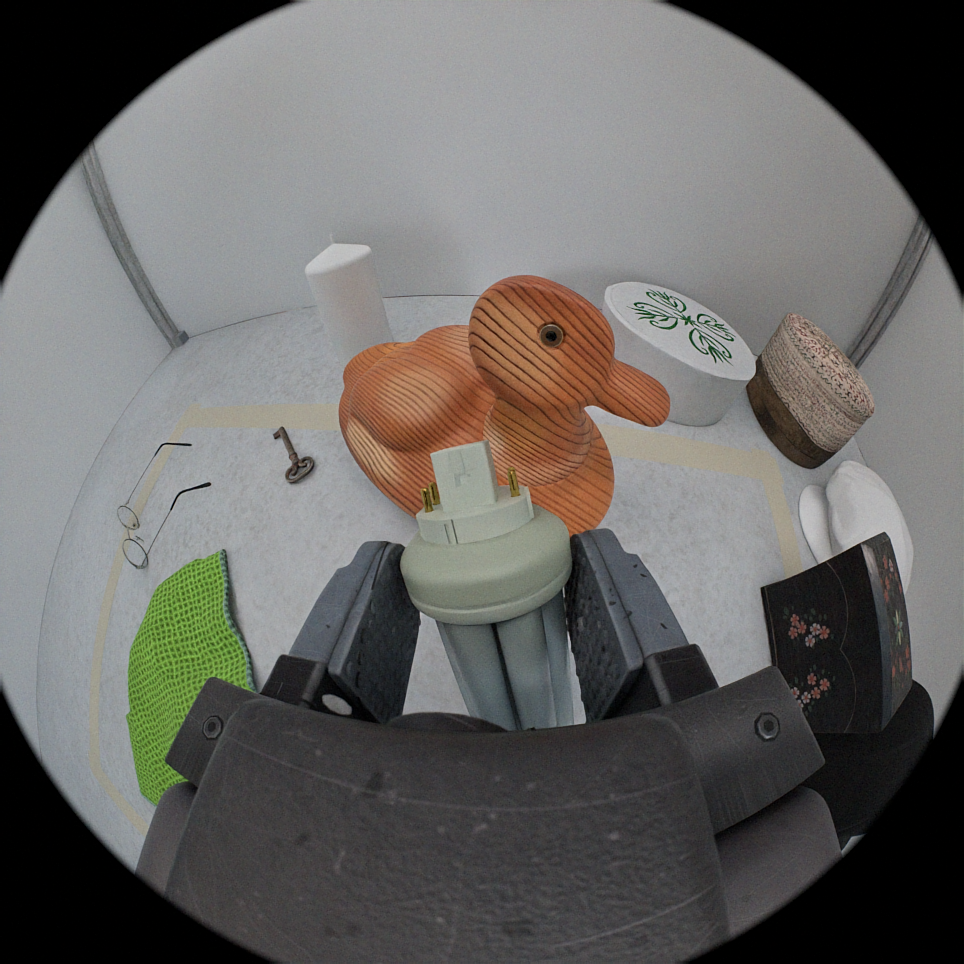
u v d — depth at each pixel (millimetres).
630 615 50
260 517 225
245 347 377
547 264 337
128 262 219
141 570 192
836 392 156
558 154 201
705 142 125
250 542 213
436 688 164
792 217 144
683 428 265
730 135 100
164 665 129
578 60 83
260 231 284
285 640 176
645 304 256
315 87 104
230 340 402
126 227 162
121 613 163
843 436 177
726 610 176
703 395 229
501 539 67
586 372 106
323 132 169
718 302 308
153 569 194
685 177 178
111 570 186
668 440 257
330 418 278
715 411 247
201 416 300
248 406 299
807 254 172
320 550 211
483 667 73
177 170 130
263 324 412
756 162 112
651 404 107
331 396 295
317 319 392
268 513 227
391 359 211
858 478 150
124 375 330
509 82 124
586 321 95
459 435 167
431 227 307
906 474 148
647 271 309
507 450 150
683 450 251
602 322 94
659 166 179
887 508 115
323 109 138
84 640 130
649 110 118
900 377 139
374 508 228
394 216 292
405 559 76
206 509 229
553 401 116
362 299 251
